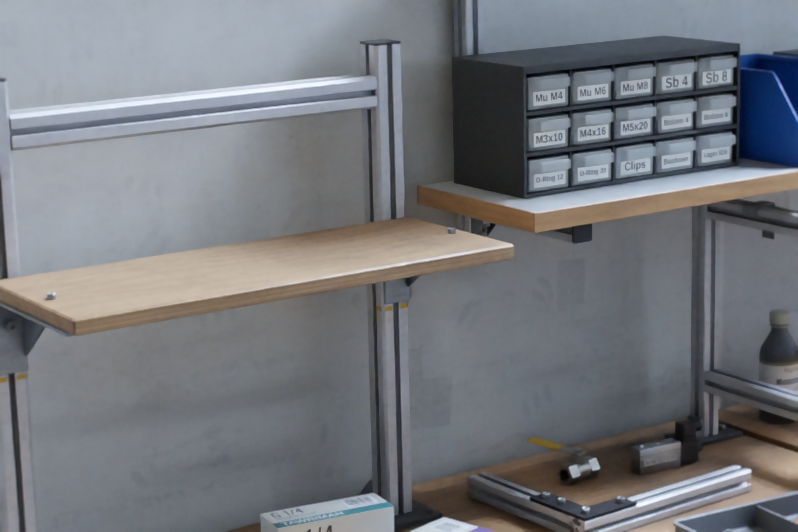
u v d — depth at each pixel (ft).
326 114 8.063
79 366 7.611
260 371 8.094
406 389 8.090
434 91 8.355
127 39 7.488
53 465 7.620
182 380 7.887
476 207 7.917
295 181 8.032
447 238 7.481
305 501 8.337
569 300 8.993
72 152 7.438
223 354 7.977
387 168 7.845
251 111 7.440
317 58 7.991
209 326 7.916
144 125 7.191
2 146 6.886
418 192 8.256
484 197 7.945
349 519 7.467
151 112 7.198
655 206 7.953
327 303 8.227
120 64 7.490
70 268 7.517
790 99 9.073
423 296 8.509
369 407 8.445
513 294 8.796
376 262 7.091
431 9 8.273
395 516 8.158
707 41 8.525
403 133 8.300
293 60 7.928
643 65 8.240
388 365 8.016
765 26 9.406
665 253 9.286
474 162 8.145
